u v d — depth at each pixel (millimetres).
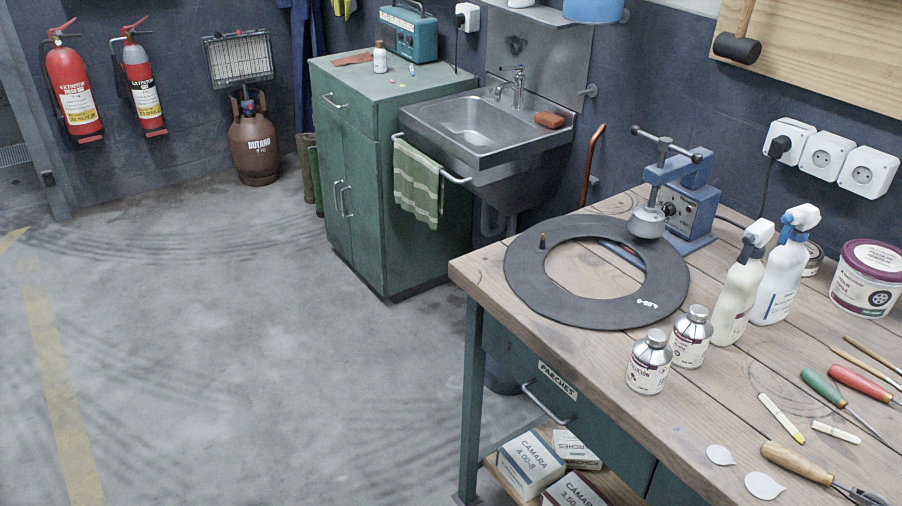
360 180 2357
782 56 1334
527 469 1651
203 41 2965
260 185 3409
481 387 1581
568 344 1154
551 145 1933
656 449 994
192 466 1945
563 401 1248
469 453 1708
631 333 1182
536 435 1743
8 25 2644
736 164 1540
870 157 1233
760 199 1516
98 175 3170
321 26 3120
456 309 2593
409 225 2432
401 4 2548
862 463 945
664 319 1217
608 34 1735
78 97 2785
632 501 1660
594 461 1718
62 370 2267
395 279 2532
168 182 3403
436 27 2316
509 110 2063
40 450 1978
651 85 1673
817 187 1390
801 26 1282
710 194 1372
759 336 1180
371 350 2386
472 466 1754
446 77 2262
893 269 1176
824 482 897
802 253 1123
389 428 2084
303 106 3424
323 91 2377
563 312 1213
